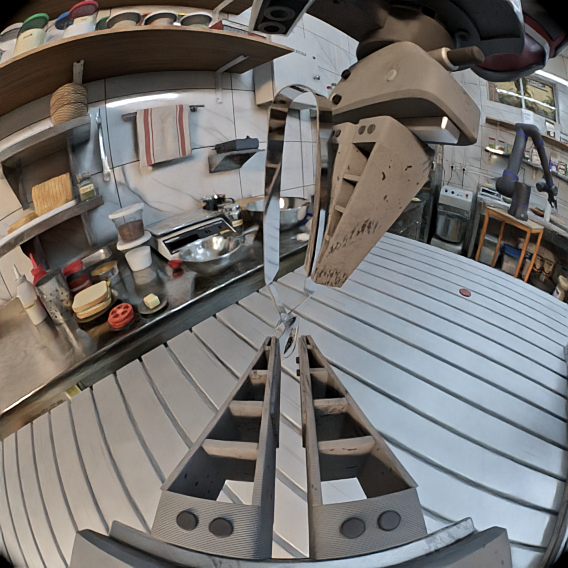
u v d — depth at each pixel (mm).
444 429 225
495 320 377
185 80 673
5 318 449
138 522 138
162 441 243
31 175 412
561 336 275
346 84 84
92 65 310
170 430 259
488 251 1904
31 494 94
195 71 675
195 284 561
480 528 89
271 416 58
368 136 72
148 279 606
